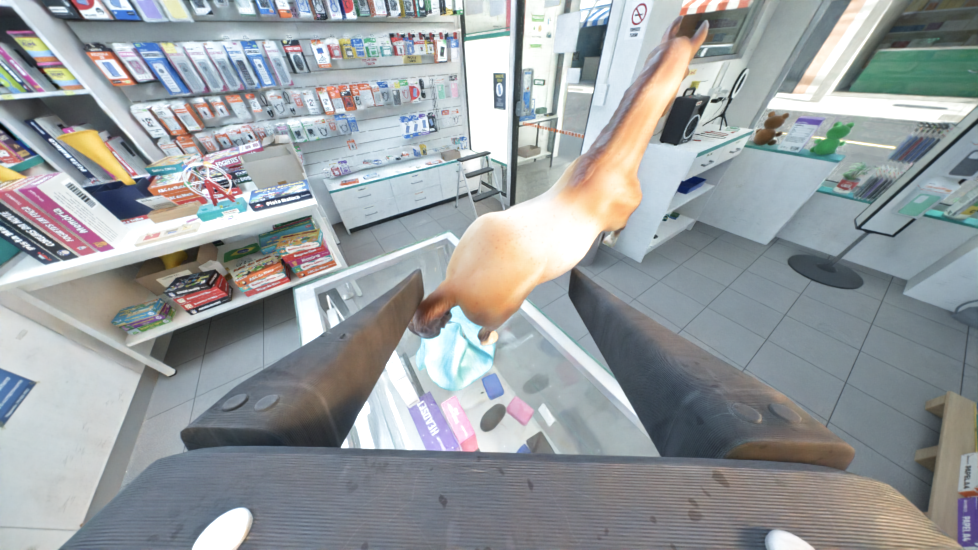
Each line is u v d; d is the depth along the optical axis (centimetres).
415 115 266.7
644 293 190.6
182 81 177.1
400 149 287.4
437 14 240.9
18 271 107.1
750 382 6.1
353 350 8.1
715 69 196.2
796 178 199.1
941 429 110.7
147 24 162.3
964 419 112.3
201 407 139.9
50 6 135.0
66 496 97.5
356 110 245.9
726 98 233.0
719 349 153.5
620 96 159.6
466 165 304.1
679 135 163.8
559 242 12.7
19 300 110.5
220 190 136.2
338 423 7.2
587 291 12.3
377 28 223.0
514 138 257.5
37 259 107.8
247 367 157.3
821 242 217.0
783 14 195.9
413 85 252.6
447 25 249.8
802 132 189.8
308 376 6.7
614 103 164.1
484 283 12.4
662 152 171.4
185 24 169.8
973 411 114.5
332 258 178.3
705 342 157.4
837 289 185.8
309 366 7.0
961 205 146.2
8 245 115.5
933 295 170.4
